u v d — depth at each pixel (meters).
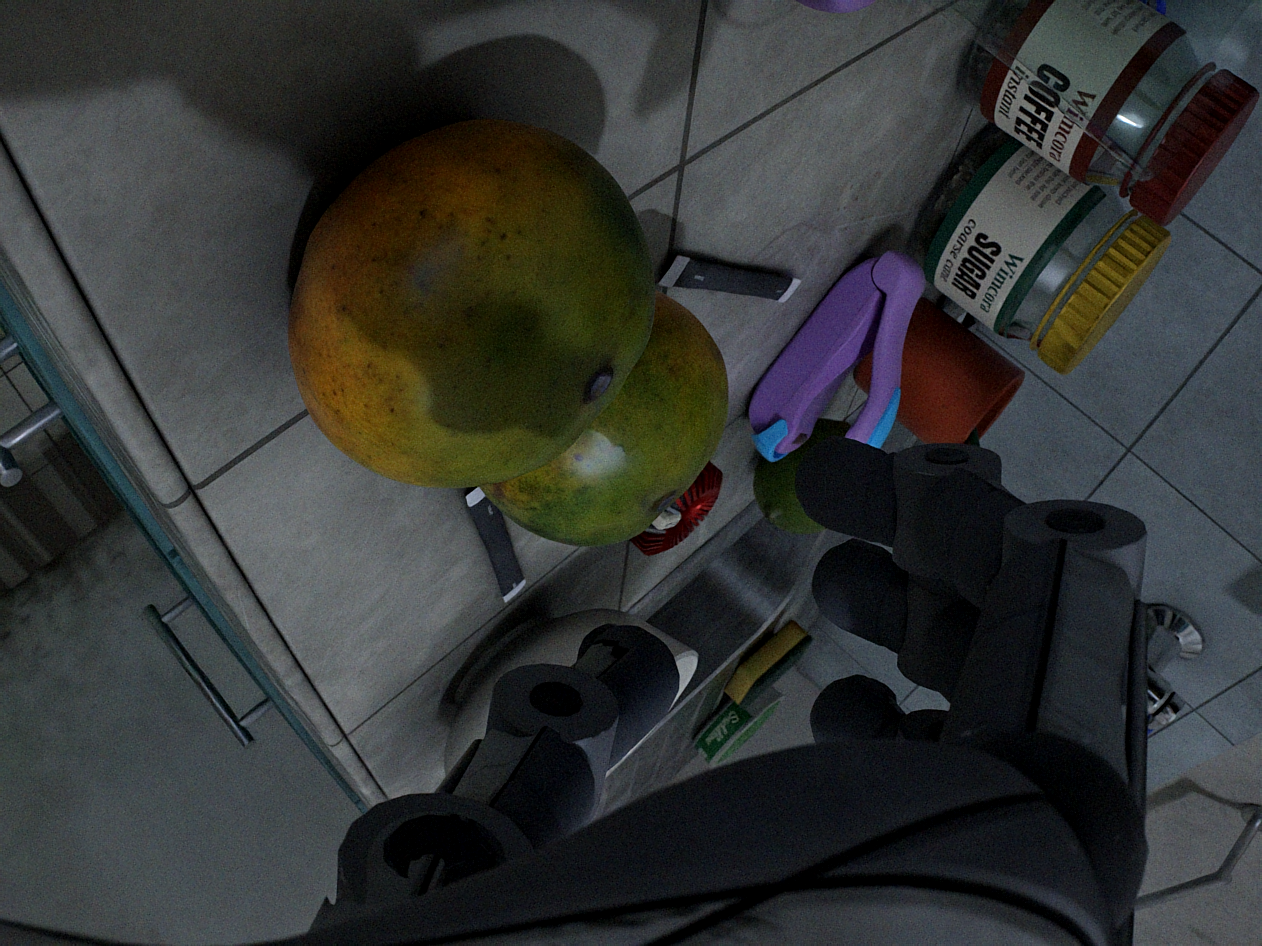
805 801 0.058
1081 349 0.486
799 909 0.052
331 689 0.377
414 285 0.179
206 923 1.269
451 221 0.180
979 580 0.119
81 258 0.171
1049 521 0.112
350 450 0.205
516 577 0.419
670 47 0.258
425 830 0.112
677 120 0.285
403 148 0.192
